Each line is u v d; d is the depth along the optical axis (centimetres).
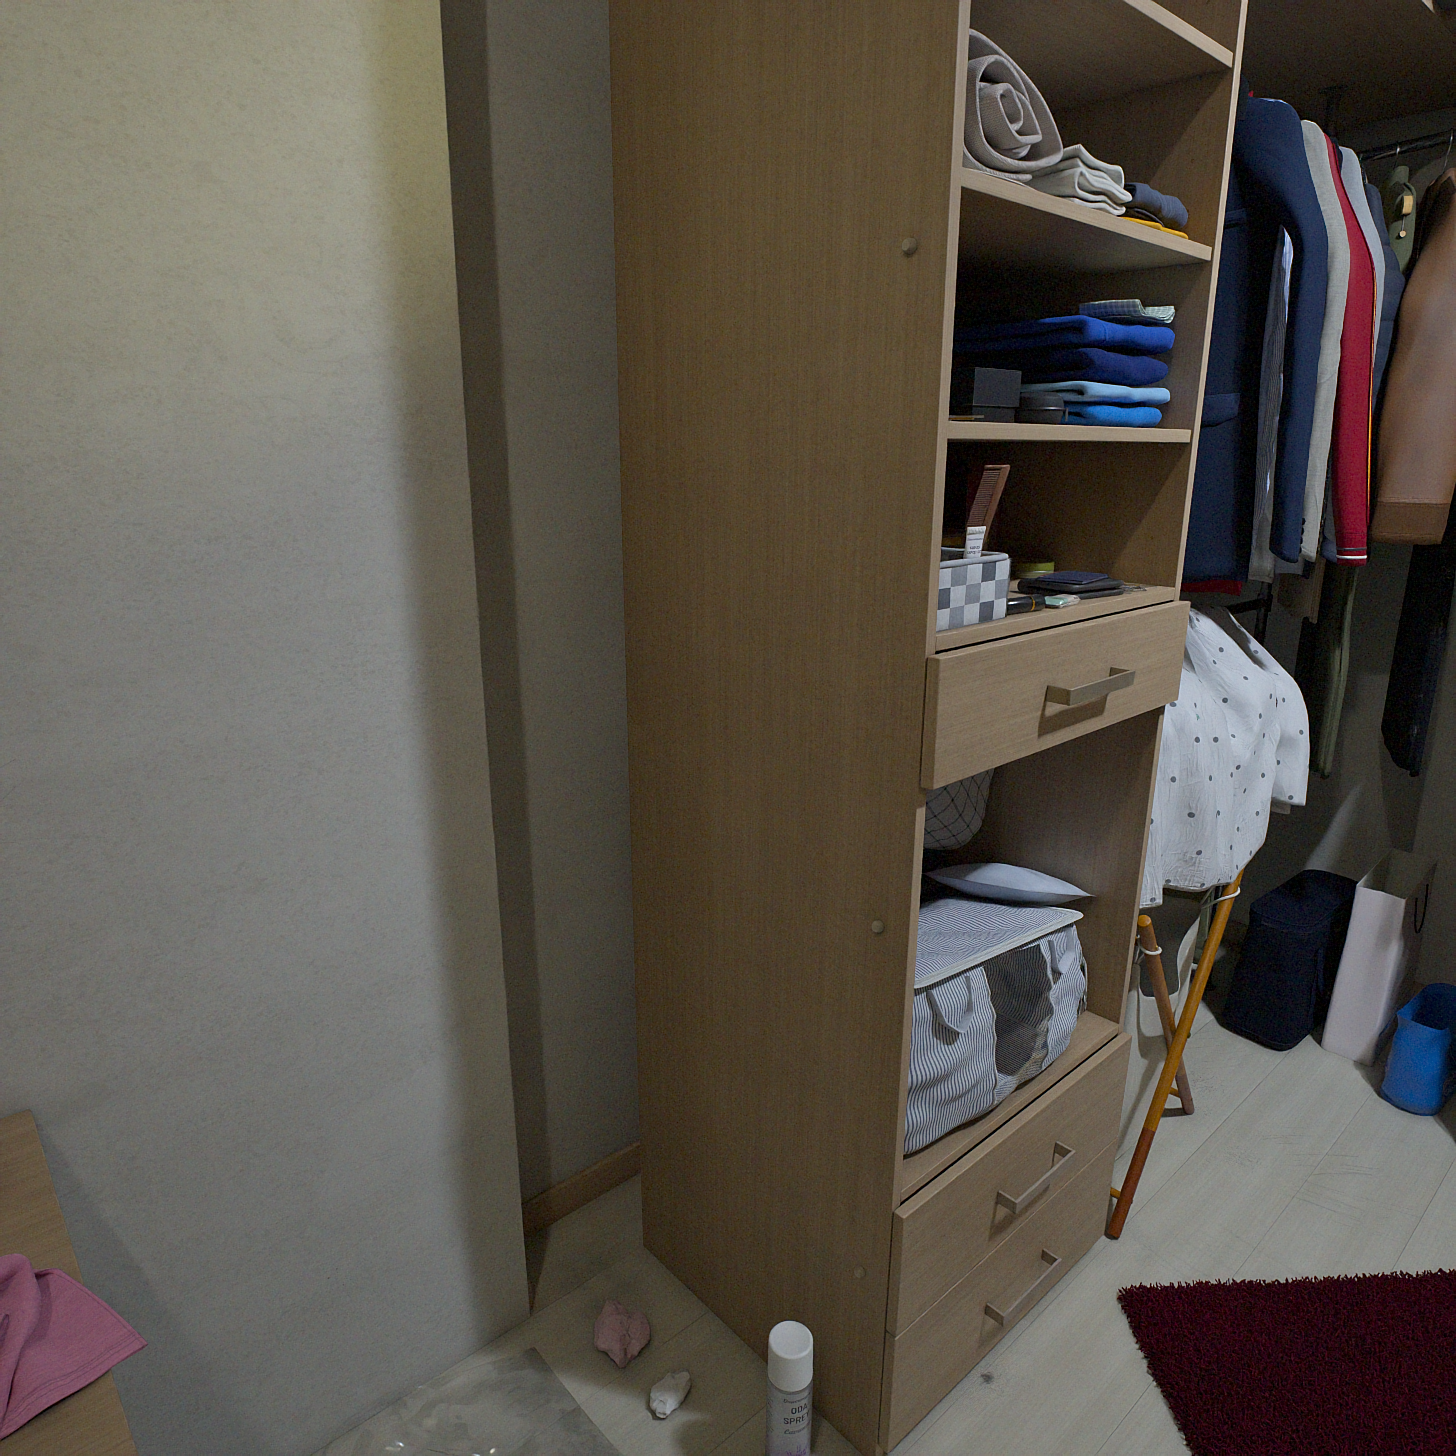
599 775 172.5
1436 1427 143.0
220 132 100.3
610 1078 189.6
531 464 151.1
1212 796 174.3
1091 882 164.5
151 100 95.8
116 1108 113.6
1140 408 132.6
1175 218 129.6
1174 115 132.5
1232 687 194.1
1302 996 234.7
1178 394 139.3
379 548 120.9
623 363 136.8
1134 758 154.7
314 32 104.0
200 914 115.6
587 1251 179.1
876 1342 134.7
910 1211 127.4
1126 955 162.0
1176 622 143.1
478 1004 144.9
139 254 98.0
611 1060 188.8
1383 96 210.6
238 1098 123.3
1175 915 203.7
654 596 141.3
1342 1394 147.9
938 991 130.0
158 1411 124.4
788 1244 146.0
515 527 151.6
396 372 117.8
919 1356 137.8
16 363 93.2
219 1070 121.0
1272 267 158.6
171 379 102.2
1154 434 131.8
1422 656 196.4
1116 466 148.1
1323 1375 151.2
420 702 128.9
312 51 104.3
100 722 104.5
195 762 111.8
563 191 145.1
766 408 117.9
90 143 93.3
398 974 135.0
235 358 105.9
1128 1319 164.3
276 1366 134.7
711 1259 163.3
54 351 95.0
